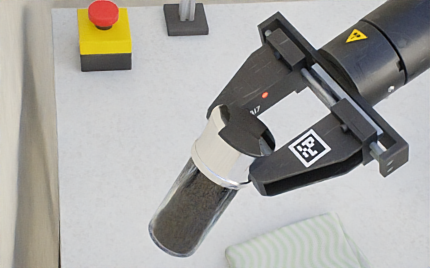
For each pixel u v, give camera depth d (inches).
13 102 34.17
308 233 32.50
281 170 19.05
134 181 33.98
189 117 36.95
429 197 35.15
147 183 33.98
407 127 38.02
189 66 39.37
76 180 33.70
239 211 33.47
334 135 19.21
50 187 56.05
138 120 36.47
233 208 33.55
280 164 19.14
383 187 35.26
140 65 39.04
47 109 55.85
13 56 35.00
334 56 19.66
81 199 33.04
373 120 19.28
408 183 35.58
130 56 37.92
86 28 37.35
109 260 31.15
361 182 35.32
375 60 19.51
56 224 61.80
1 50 30.79
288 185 19.74
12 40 34.91
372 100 19.93
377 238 33.29
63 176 33.77
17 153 34.98
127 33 37.43
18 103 36.23
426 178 35.90
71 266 30.80
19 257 34.57
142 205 33.15
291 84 20.95
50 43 60.46
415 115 38.64
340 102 19.35
